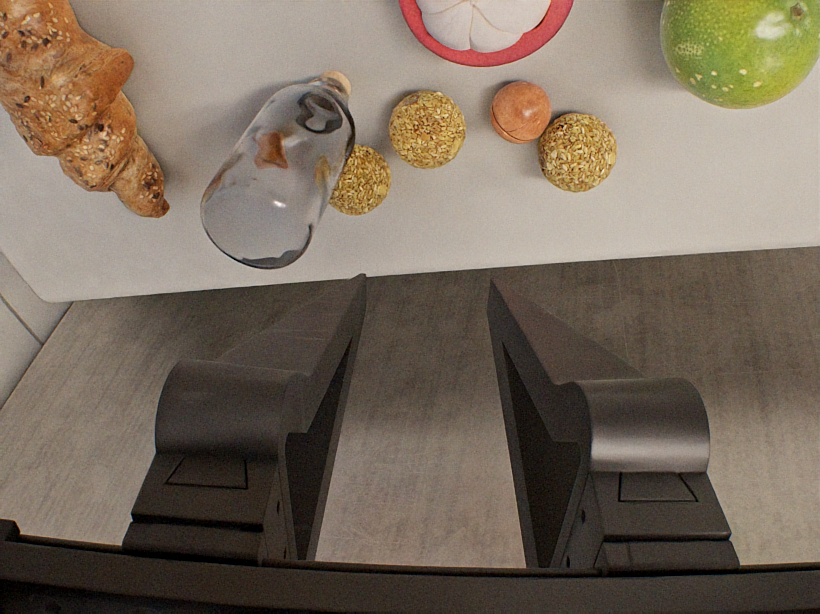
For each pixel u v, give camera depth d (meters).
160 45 0.289
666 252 0.319
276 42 0.278
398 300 0.485
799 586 0.083
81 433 0.481
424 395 0.415
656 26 0.240
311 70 0.285
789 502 0.299
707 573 0.086
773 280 0.398
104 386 0.513
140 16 0.280
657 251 0.319
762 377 0.353
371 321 0.477
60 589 0.080
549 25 0.222
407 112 0.265
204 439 0.098
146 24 0.282
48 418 0.505
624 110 0.269
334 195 0.295
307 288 0.525
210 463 0.098
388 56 0.273
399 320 0.469
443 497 0.360
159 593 0.080
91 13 0.282
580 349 0.130
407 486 0.372
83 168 0.302
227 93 0.302
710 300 0.402
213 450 0.099
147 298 0.583
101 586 0.081
